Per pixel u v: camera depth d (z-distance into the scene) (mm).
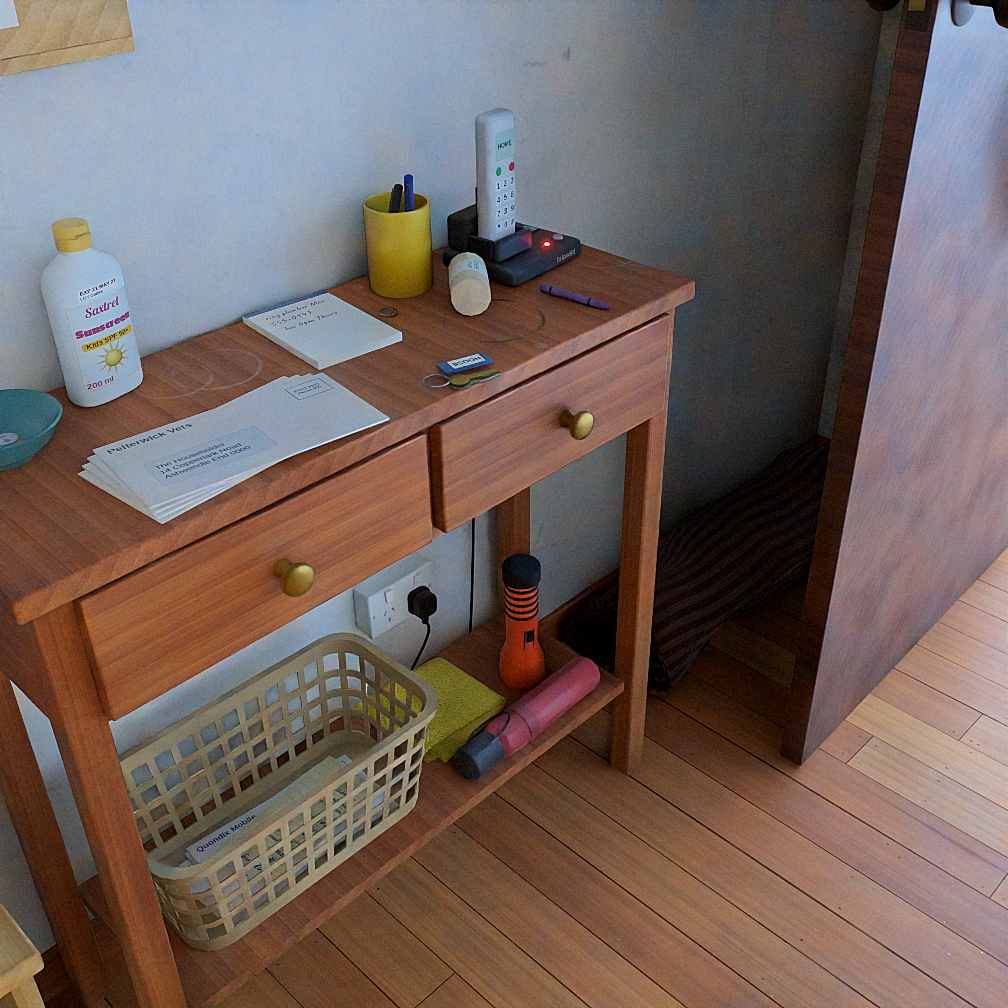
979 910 1496
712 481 2137
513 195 1282
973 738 1751
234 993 1407
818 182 1997
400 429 1038
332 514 1014
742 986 1408
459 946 1458
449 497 1122
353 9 1188
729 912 1497
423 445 1066
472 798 1430
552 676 1544
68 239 986
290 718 1432
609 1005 1389
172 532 898
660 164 1658
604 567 1976
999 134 1361
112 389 1061
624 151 1588
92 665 903
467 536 1666
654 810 1640
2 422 1009
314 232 1261
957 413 1629
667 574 1842
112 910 1064
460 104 1342
